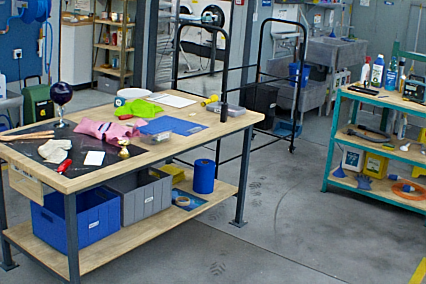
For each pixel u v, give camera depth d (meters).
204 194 3.346
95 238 2.644
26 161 2.261
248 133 3.292
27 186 2.324
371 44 7.627
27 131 2.636
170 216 3.022
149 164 2.544
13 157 2.289
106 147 2.515
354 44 6.450
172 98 3.460
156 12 6.134
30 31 4.716
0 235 2.685
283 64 6.174
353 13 7.670
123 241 2.703
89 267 2.433
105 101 6.129
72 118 2.906
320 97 6.051
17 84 4.784
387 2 7.287
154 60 6.354
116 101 3.156
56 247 2.527
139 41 6.129
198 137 2.769
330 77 6.761
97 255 2.544
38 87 4.649
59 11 4.961
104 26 6.390
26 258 2.858
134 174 3.220
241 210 3.490
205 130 2.890
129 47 6.183
